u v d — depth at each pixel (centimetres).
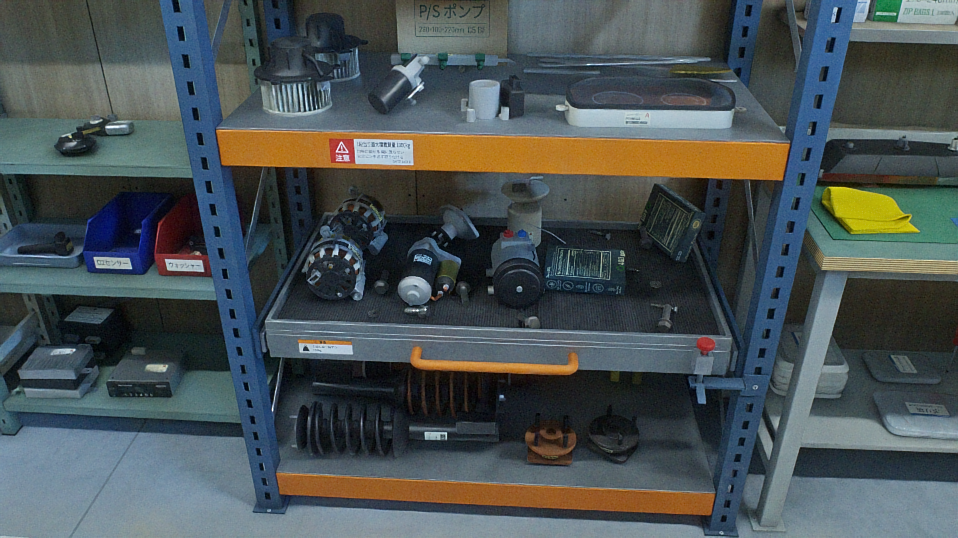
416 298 173.6
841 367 202.3
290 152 147.4
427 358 169.8
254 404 179.1
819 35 130.3
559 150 143.8
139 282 193.8
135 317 244.5
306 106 151.5
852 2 127.3
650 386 219.5
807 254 167.7
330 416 189.1
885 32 167.0
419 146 145.1
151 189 221.5
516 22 191.9
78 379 214.8
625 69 182.0
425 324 170.1
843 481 205.2
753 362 164.4
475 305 176.9
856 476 206.7
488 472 190.0
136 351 225.1
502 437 201.0
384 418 207.4
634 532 190.4
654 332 167.5
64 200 225.1
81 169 179.8
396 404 191.8
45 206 226.5
